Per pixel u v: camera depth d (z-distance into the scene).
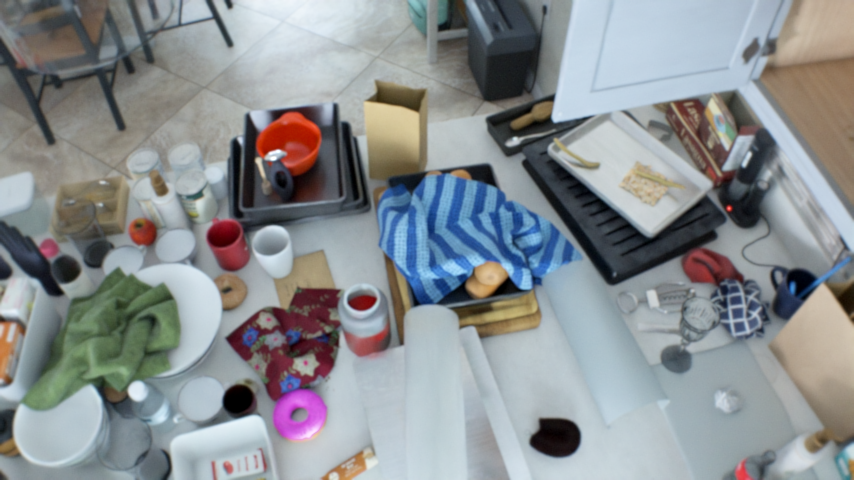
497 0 2.983
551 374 1.345
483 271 1.294
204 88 3.196
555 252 1.433
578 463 1.237
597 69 0.996
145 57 3.348
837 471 1.208
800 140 1.028
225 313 1.427
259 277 1.480
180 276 1.366
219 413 1.247
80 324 1.231
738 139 1.497
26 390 1.218
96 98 3.171
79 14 2.811
